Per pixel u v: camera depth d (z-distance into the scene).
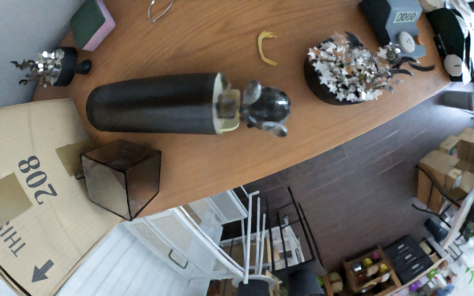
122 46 0.164
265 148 0.194
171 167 0.215
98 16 0.120
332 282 1.424
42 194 0.107
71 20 0.118
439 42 0.095
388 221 1.263
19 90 0.154
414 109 0.878
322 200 1.224
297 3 0.131
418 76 0.134
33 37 0.094
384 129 0.979
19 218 0.064
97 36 0.144
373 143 1.026
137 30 0.156
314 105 0.172
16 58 0.090
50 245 0.086
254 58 0.161
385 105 0.159
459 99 0.558
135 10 0.144
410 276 0.784
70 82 0.185
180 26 0.153
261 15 0.142
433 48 0.107
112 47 0.164
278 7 0.136
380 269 1.079
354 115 0.169
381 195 1.164
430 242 1.271
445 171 0.679
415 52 0.107
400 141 0.986
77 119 0.199
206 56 0.165
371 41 0.134
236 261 1.083
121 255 0.495
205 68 0.170
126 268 0.473
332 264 1.545
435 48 0.105
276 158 0.197
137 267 0.522
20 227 0.060
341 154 1.083
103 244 0.450
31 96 0.208
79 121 0.202
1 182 0.054
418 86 0.139
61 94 0.194
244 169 0.206
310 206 1.252
